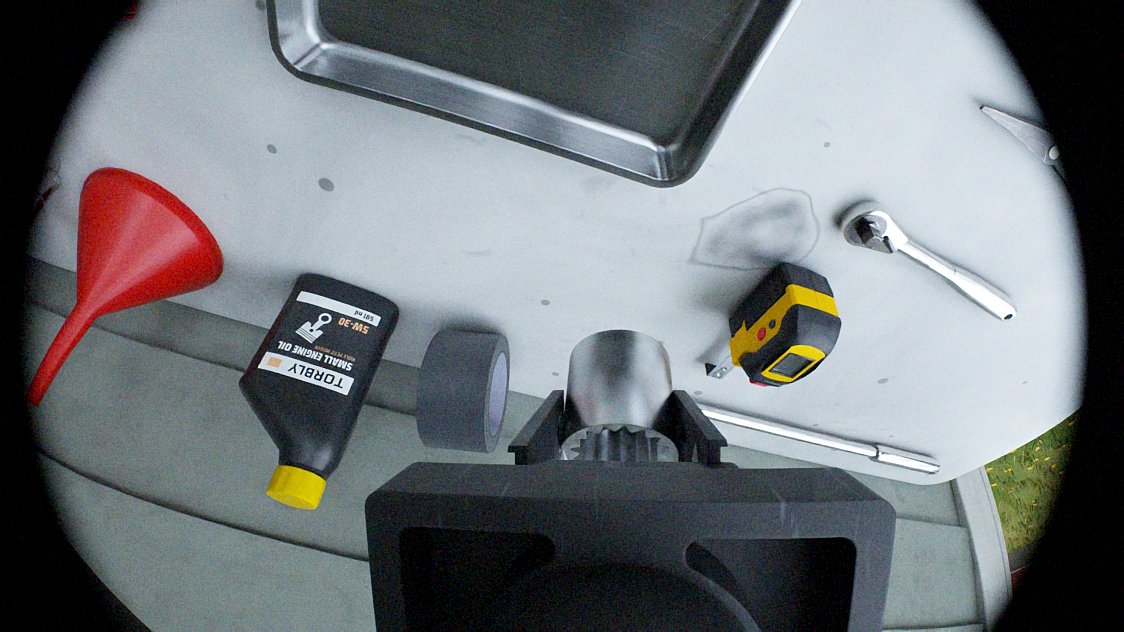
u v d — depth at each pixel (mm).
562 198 322
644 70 245
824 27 215
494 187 321
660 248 347
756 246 334
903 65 221
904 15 202
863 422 511
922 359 411
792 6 187
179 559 355
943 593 548
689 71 242
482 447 402
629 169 266
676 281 372
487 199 330
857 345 407
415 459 470
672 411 173
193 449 413
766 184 293
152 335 464
